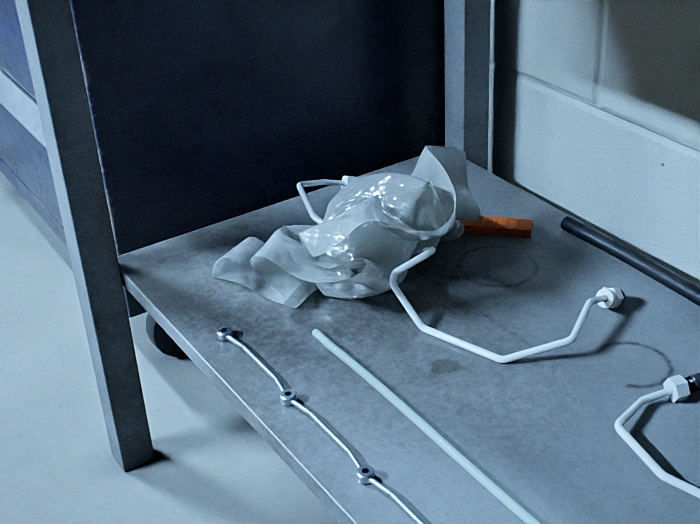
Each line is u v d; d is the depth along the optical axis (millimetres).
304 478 869
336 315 1052
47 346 1492
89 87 1167
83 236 1100
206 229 1216
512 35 1308
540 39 1266
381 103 1396
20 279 1652
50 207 1493
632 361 964
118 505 1212
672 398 910
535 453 865
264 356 999
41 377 1430
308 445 888
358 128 1392
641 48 1136
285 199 1375
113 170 1224
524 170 1373
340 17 1307
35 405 1378
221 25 1223
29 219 1821
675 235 1181
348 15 1312
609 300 1019
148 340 1492
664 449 862
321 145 1371
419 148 1464
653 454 857
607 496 820
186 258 1162
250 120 1297
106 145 1207
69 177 1064
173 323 1055
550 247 1144
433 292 1079
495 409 916
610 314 1030
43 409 1370
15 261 1700
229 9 1220
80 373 1433
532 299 1059
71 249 1127
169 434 1315
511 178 1402
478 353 981
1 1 1361
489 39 1289
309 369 978
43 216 1549
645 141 1173
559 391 932
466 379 954
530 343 996
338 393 946
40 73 1007
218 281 1118
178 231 1307
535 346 991
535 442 877
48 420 1350
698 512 800
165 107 1227
